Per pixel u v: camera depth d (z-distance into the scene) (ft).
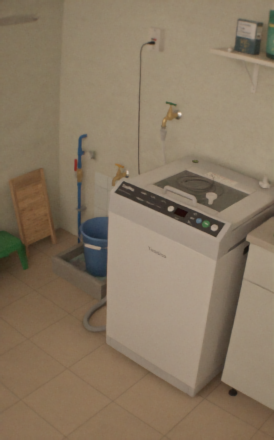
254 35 6.327
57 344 8.288
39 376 7.619
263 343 6.643
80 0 8.542
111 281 7.531
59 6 8.772
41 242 10.947
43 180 10.324
